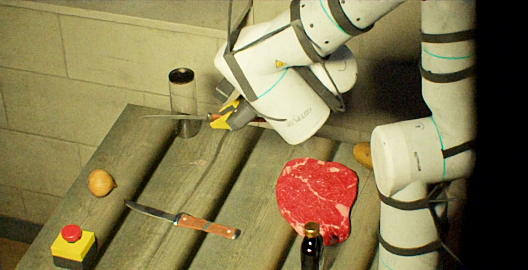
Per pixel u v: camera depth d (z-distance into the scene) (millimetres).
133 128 2968
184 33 3235
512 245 509
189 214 2698
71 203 2762
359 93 3167
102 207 2748
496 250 513
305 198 2721
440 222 2323
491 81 464
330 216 2672
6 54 3485
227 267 2587
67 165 3668
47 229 2696
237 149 2892
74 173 3679
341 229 2640
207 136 2934
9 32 3432
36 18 3370
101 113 3499
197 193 2775
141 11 3067
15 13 3384
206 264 2596
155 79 3360
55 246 2573
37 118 3594
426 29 2147
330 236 2625
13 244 3935
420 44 3019
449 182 2773
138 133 2952
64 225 2705
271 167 2837
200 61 3273
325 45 2124
